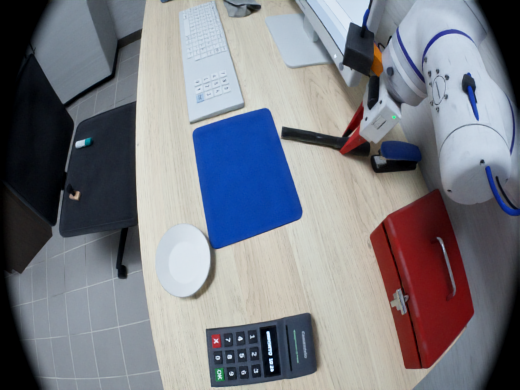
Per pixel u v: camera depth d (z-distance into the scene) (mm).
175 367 376
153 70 616
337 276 450
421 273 367
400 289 366
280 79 614
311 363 348
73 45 1163
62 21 972
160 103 572
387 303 433
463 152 162
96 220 747
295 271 450
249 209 483
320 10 511
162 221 468
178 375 372
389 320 421
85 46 1235
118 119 888
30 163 550
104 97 1548
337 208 498
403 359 388
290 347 356
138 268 1150
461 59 169
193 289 408
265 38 676
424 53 227
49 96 653
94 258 1140
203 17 685
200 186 494
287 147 541
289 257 459
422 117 513
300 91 603
